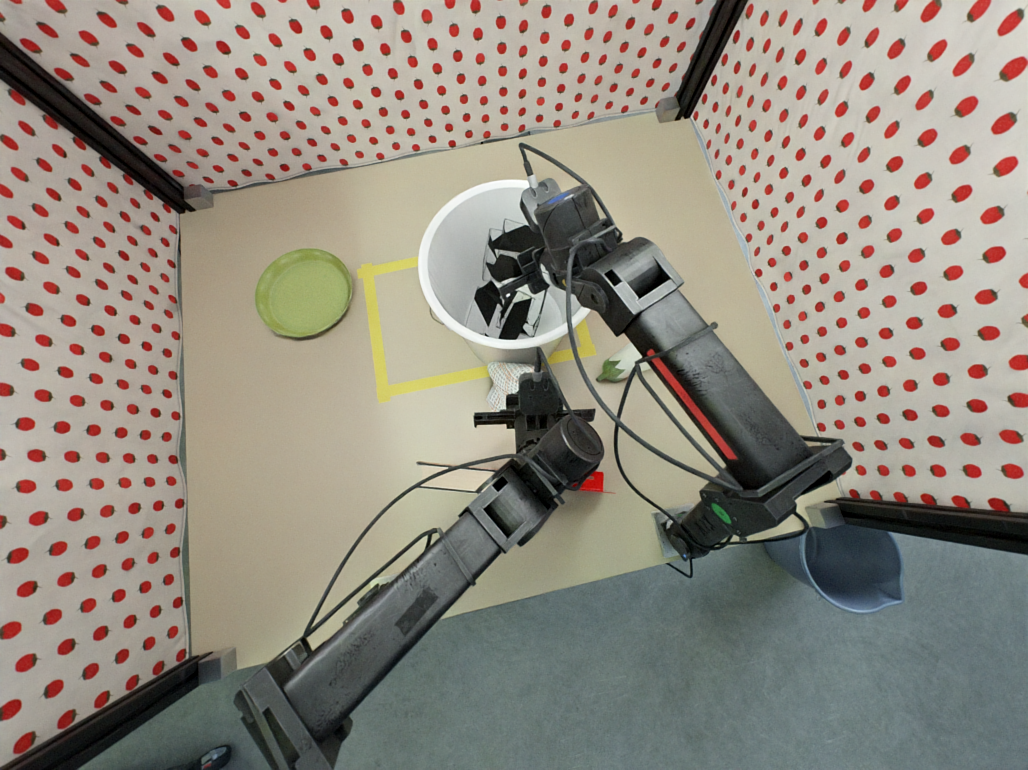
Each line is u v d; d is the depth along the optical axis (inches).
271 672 10.90
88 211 26.46
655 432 30.05
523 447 18.77
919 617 53.46
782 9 25.55
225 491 29.02
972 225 18.30
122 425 25.56
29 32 22.26
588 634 52.97
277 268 32.56
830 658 52.31
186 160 31.78
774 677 51.79
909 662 52.20
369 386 30.89
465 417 30.31
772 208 30.08
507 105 33.18
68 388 22.78
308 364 31.30
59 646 19.83
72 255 24.68
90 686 20.61
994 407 18.92
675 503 28.83
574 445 15.59
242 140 30.91
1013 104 16.24
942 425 21.37
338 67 27.44
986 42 16.52
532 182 17.29
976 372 19.43
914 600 53.95
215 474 29.30
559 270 16.42
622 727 50.47
